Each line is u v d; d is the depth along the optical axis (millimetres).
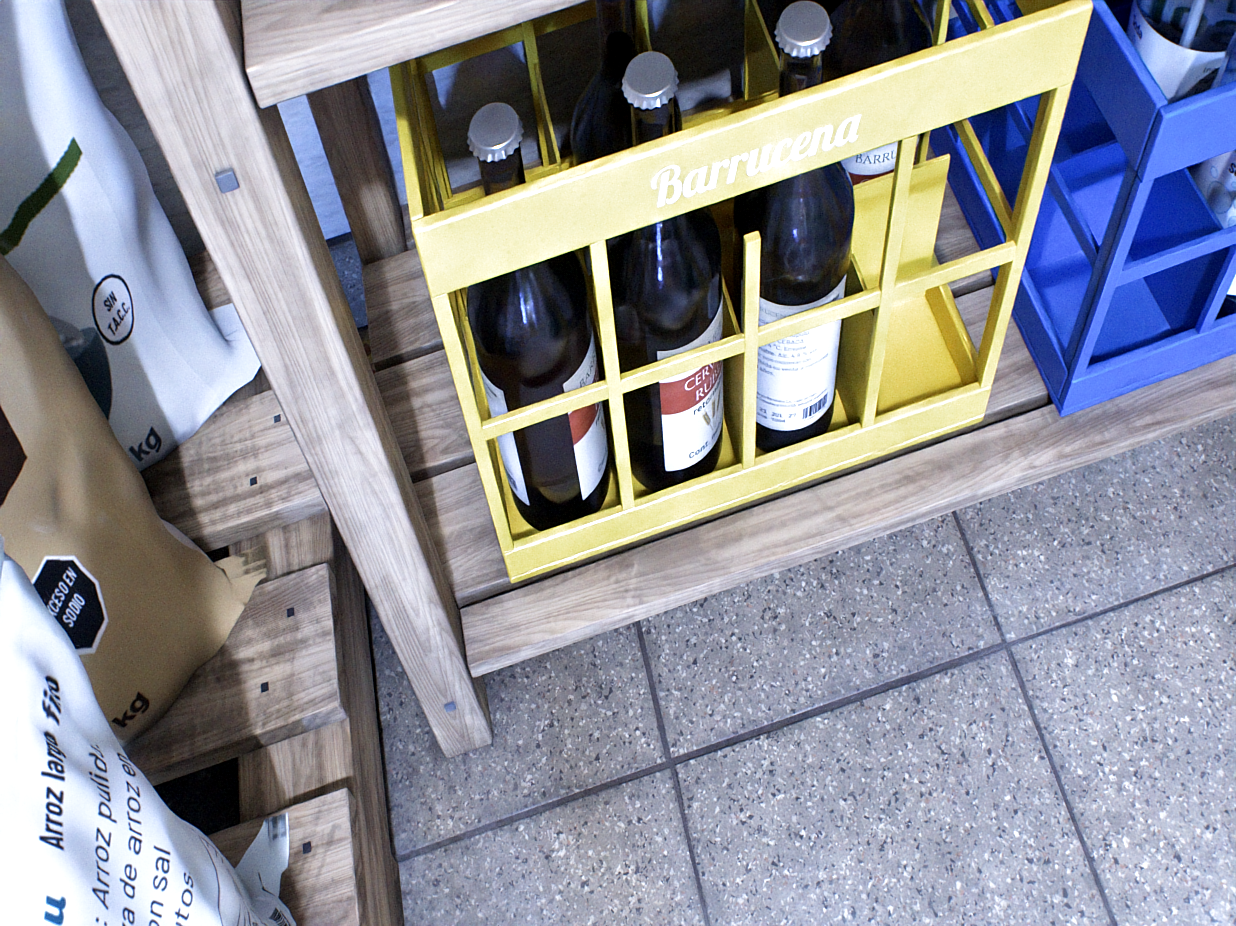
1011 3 1017
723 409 890
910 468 865
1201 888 824
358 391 600
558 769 922
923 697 911
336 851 763
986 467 858
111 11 420
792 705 921
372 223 1003
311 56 455
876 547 974
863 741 901
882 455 883
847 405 874
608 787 911
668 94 632
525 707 949
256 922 694
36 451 635
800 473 859
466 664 844
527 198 599
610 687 948
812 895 854
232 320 983
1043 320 864
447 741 912
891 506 853
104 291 809
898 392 887
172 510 902
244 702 820
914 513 851
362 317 1141
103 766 530
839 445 846
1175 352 847
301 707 813
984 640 926
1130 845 843
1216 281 806
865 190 820
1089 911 826
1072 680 902
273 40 458
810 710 919
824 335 775
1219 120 674
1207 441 980
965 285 937
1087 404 864
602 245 639
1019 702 900
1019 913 831
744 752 909
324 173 1021
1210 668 893
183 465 921
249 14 467
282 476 904
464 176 1065
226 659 837
